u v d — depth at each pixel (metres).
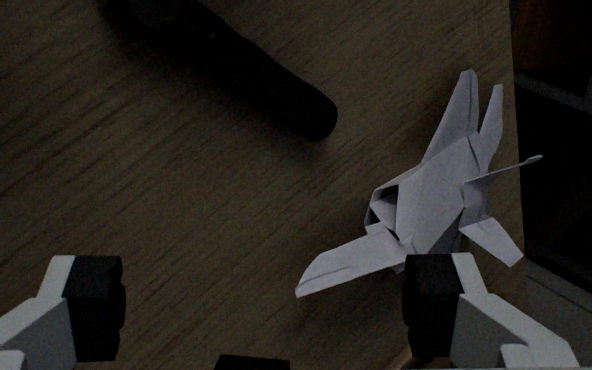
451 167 0.374
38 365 0.157
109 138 0.254
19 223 0.244
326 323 0.384
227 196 0.301
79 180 0.253
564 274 2.491
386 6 0.319
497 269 0.489
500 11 0.376
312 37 0.297
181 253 0.297
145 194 0.273
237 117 0.288
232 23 0.269
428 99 0.365
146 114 0.260
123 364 0.300
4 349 0.146
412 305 0.178
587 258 2.571
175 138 0.272
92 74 0.240
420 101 0.361
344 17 0.305
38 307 0.156
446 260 0.175
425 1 0.334
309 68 0.303
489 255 0.474
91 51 0.237
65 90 0.236
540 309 2.142
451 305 0.166
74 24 0.229
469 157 0.384
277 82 0.280
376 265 0.340
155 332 0.305
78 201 0.256
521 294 0.530
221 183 0.296
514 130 0.432
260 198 0.314
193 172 0.284
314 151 0.325
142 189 0.272
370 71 0.329
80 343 0.166
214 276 0.315
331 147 0.332
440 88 0.368
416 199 0.353
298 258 0.347
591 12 1.788
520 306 0.537
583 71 2.442
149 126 0.263
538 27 1.659
